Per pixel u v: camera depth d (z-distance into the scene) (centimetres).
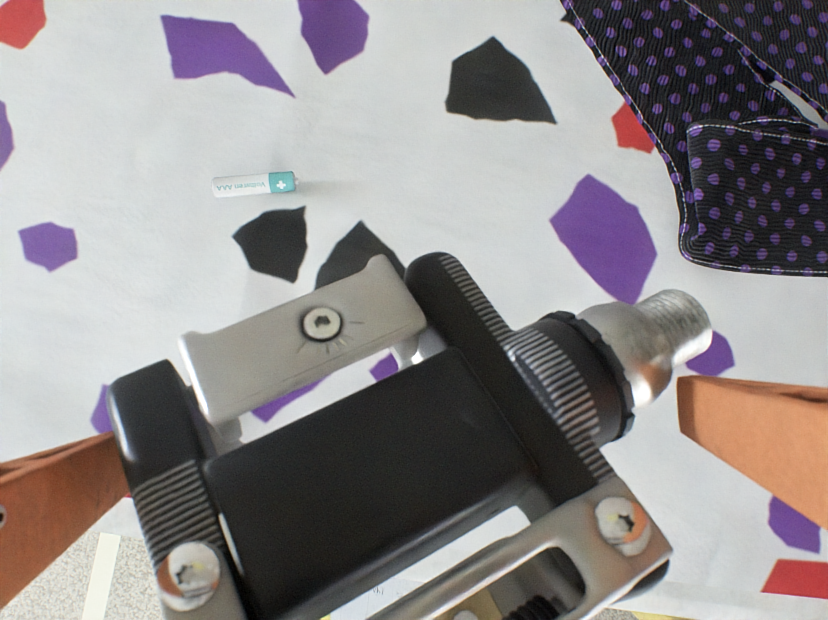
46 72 30.7
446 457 8.2
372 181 30.8
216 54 31.3
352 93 31.4
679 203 31.3
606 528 7.7
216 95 31.0
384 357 29.5
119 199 29.9
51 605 94.7
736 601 28.8
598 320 10.0
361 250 30.2
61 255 29.4
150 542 7.7
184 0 31.6
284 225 30.1
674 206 31.5
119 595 95.5
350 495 7.9
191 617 6.9
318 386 29.1
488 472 8.1
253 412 28.6
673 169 31.4
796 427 6.9
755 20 32.8
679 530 29.1
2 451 27.9
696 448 29.7
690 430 9.7
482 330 9.7
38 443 28.1
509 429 8.5
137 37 31.2
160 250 29.7
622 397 9.1
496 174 31.2
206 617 7.0
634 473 29.4
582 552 7.3
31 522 7.1
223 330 9.0
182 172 30.3
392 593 67.5
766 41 32.7
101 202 29.8
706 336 10.4
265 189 29.5
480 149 31.3
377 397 8.7
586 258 30.8
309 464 8.1
